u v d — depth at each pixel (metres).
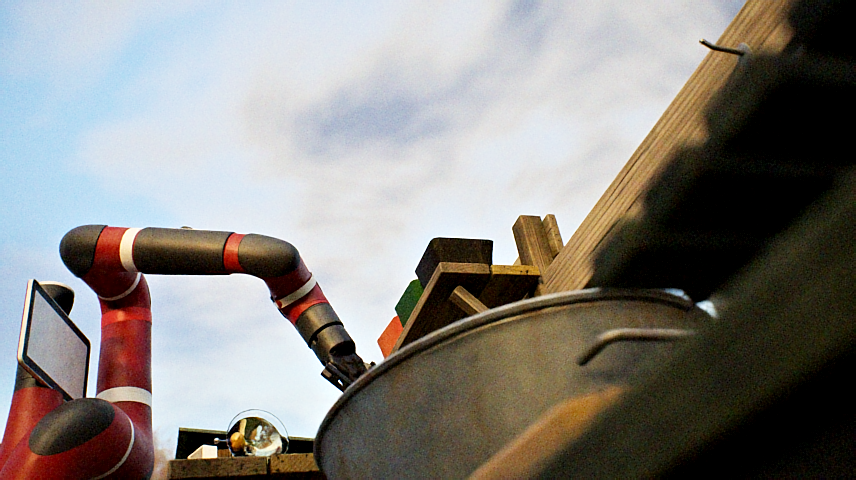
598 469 0.172
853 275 0.112
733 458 0.147
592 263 0.211
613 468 0.167
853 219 0.112
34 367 1.336
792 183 0.180
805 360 0.119
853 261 0.112
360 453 0.693
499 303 1.489
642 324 0.628
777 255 0.126
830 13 0.138
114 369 1.573
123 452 1.376
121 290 1.659
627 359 0.610
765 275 0.128
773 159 0.170
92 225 1.581
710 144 0.167
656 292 0.212
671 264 0.201
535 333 0.616
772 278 0.126
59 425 1.285
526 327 0.619
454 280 1.396
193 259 1.501
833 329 0.115
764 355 0.127
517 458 0.332
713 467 0.150
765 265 0.128
